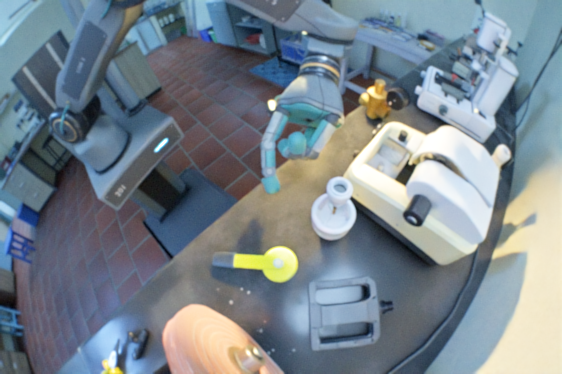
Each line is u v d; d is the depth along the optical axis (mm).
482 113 308
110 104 506
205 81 2076
